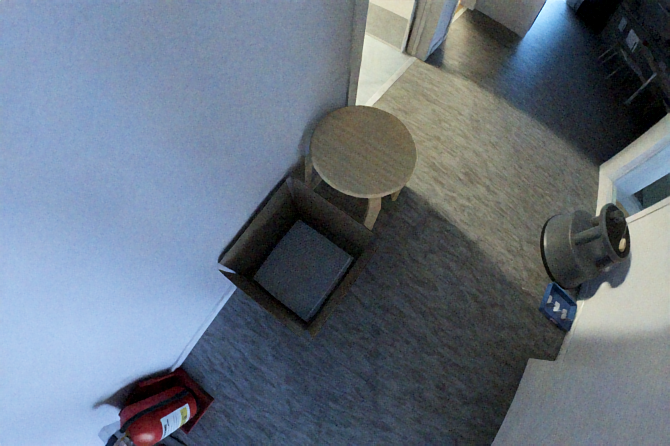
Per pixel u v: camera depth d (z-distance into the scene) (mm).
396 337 1083
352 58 752
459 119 1403
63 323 345
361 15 611
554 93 1556
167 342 825
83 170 278
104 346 499
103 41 195
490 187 1283
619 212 746
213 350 1056
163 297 664
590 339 860
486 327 1087
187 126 423
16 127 148
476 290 1136
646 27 1340
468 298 1126
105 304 451
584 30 2180
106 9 168
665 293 489
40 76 147
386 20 1393
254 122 591
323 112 866
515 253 1185
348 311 1113
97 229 354
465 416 971
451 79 1501
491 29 1753
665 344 388
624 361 576
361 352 1066
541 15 2045
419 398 1005
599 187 1307
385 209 1239
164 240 547
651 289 587
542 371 885
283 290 1109
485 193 1272
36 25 103
